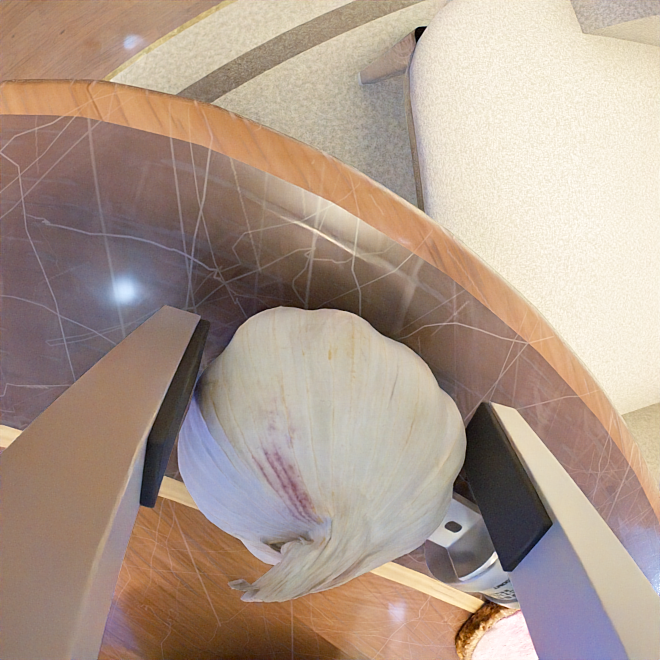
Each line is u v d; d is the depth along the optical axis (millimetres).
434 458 73
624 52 316
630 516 143
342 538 61
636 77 326
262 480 64
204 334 72
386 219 92
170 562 121
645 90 331
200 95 702
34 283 85
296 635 142
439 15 322
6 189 76
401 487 66
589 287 403
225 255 89
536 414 115
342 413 65
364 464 64
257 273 92
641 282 409
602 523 63
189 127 79
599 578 51
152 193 82
